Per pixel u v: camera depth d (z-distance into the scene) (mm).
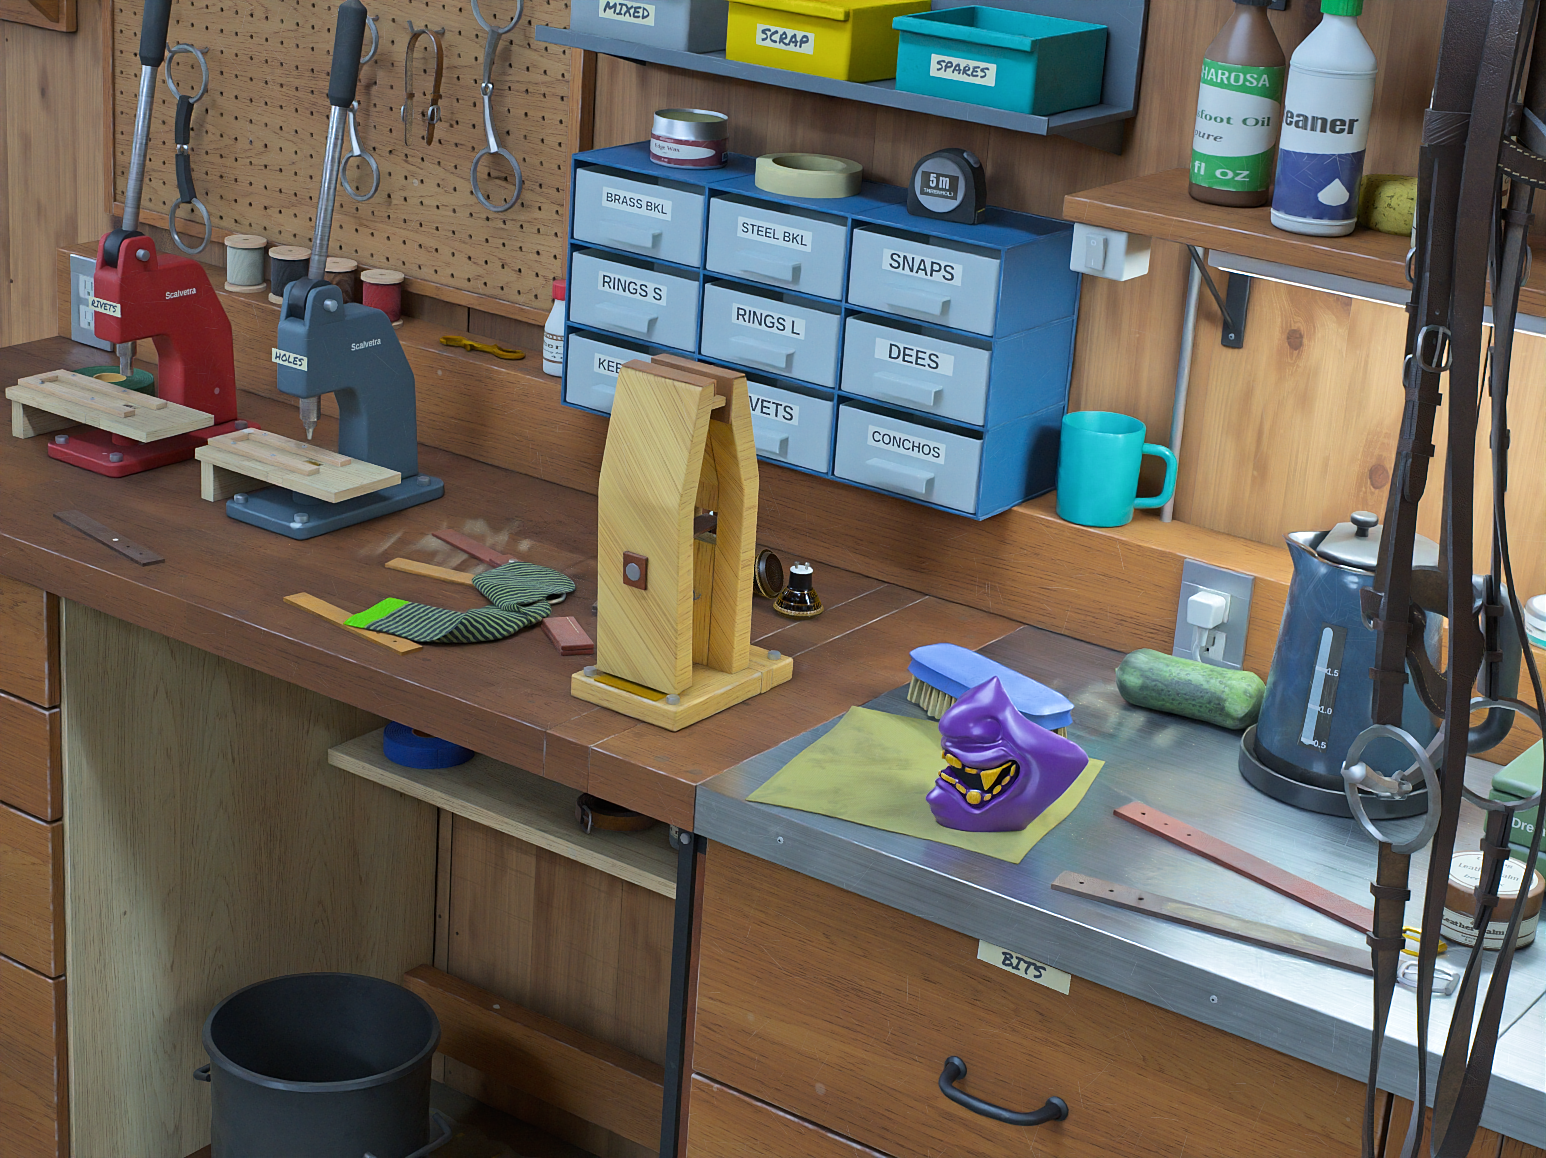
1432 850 1496
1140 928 2112
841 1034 2321
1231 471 2668
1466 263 1447
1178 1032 2120
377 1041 3139
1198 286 2626
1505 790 2206
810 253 2710
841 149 2847
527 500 3001
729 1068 2407
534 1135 3463
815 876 2258
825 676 2566
